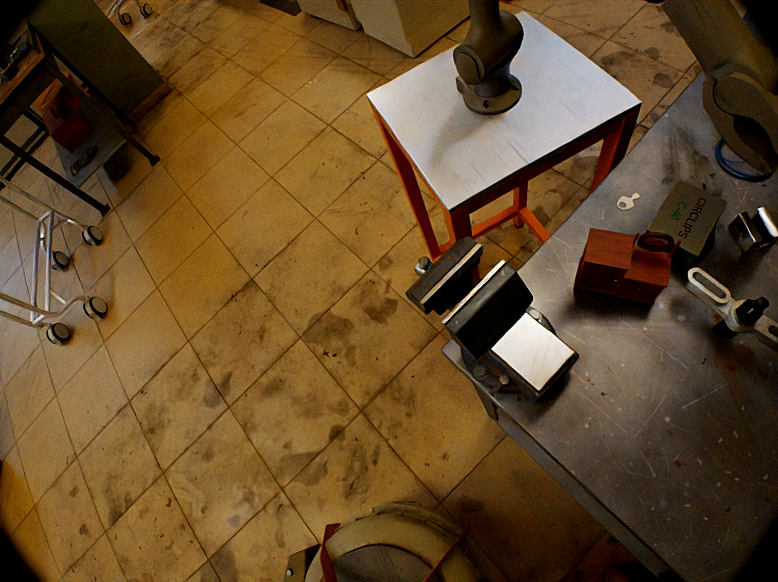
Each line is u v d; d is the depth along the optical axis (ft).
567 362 1.410
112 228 7.342
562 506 3.725
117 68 7.626
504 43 1.948
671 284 1.622
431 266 1.648
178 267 6.394
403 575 2.813
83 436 5.656
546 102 2.208
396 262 5.295
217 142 7.382
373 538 3.030
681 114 1.907
